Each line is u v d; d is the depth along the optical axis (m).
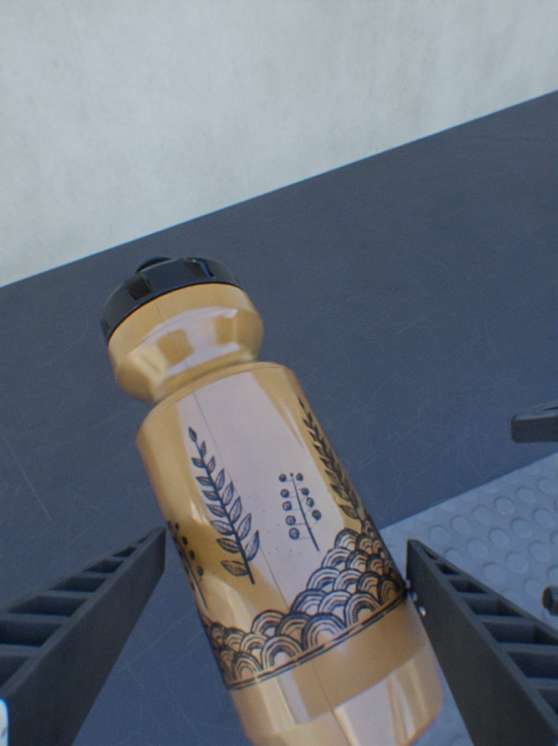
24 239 0.807
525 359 0.531
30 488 0.495
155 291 0.196
